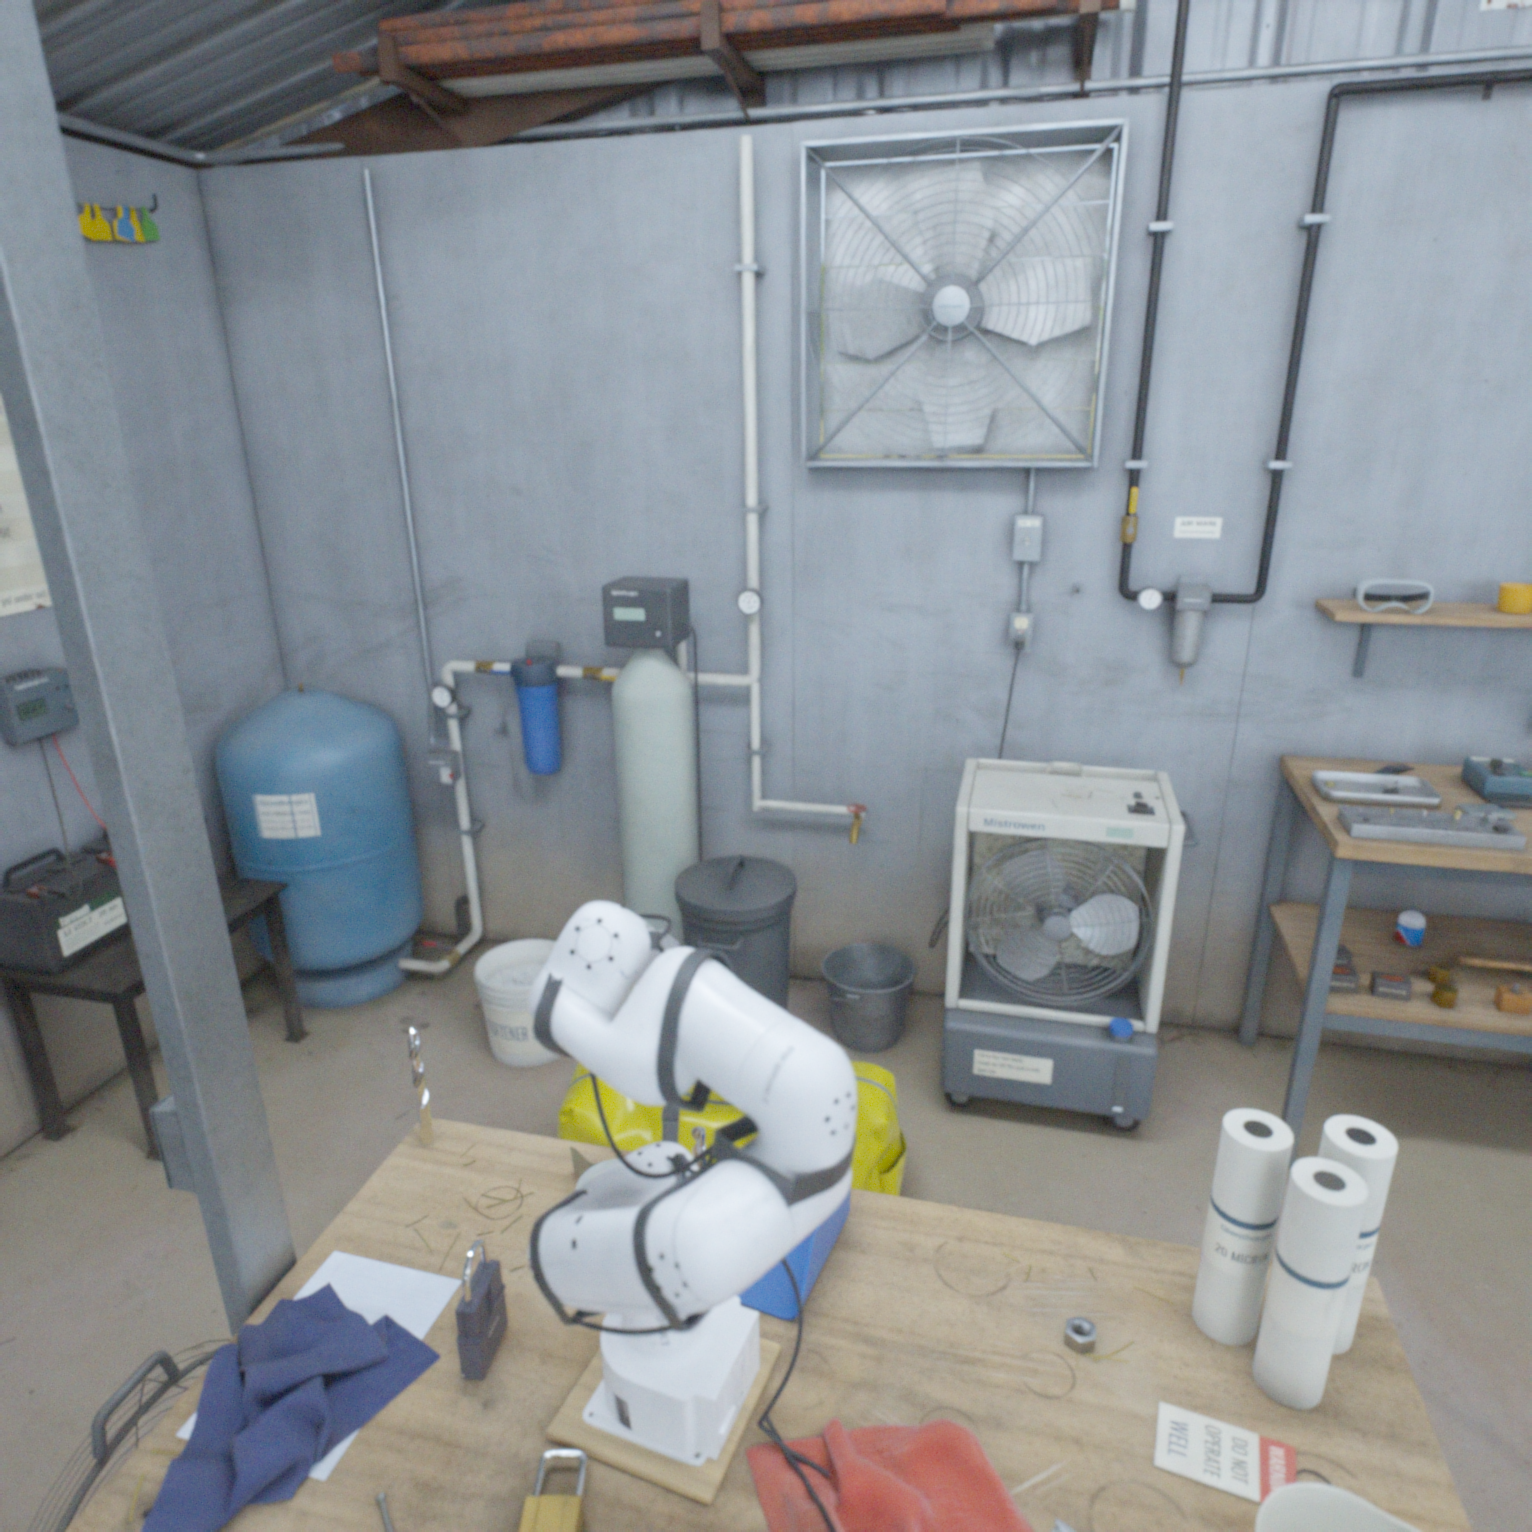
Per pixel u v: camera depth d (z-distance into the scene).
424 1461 0.973
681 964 0.824
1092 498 2.688
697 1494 0.932
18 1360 2.077
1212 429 2.568
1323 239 2.384
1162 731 2.840
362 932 3.165
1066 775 2.781
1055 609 2.803
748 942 2.709
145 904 0.972
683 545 3.003
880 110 2.619
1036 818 2.458
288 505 3.280
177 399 2.984
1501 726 2.627
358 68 2.512
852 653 2.984
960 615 2.871
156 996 1.010
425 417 3.069
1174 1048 3.015
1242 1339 1.079
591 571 3.100
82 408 0.861
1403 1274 2.235
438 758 3.233
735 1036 0.772
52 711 2.615
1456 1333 2.094
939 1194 2.476
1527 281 2.316
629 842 3.002
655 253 2.756
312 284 3.019
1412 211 2.326
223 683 3.234
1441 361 2.405
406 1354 1.080
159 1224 2.417
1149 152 2.411
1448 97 2.245
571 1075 2.930
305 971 3.301
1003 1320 1.114
